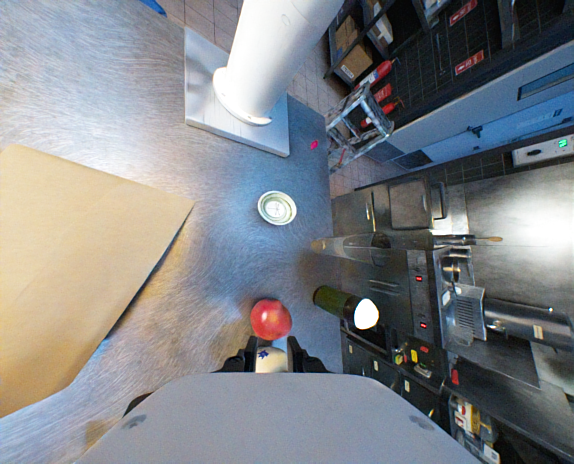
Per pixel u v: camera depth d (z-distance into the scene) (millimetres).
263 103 255
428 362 1069
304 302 356
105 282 154
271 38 173
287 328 240
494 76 1278
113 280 159
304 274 362
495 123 2061
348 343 1567
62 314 131
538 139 1063
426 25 1479
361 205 1441
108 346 181
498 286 1213
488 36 1228
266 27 166
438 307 1000
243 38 184
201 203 248
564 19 986
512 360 891
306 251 371
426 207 1020
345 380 62
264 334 234
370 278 1368
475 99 1463
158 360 205
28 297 120
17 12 161
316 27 166
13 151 152
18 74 159
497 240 1096
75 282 139
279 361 242
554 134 1017
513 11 1132
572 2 943
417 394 1108
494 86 1333
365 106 938
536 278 1082
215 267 253
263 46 181
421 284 1082
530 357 908
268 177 324
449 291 1166
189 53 236
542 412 882
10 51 157
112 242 164
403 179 1164
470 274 1232
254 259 293
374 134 1212
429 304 1049
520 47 1111
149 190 207
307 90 1782
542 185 1056
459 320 1130
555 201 1021
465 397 974
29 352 116
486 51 1237
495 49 1202
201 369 232
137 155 208
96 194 168
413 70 1623
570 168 979
